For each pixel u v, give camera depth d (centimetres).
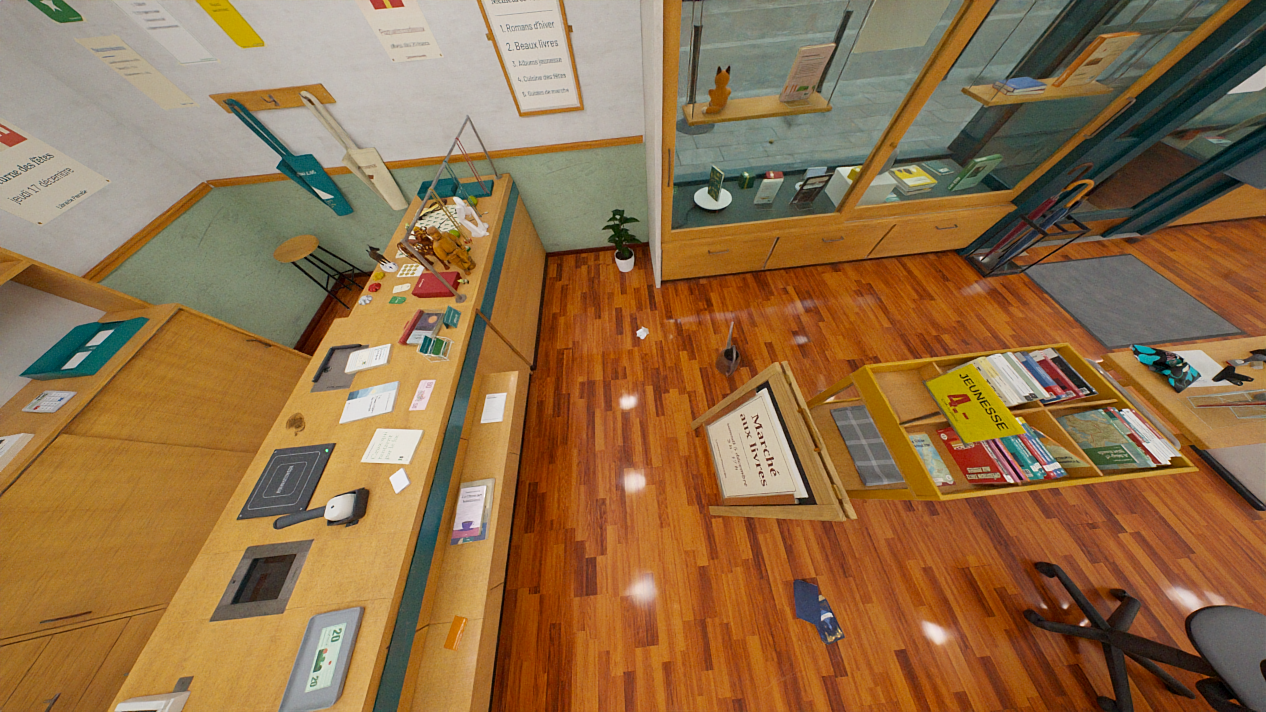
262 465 107.8
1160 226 257.9
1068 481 98.9
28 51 142.4
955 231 238.3
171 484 150.4
